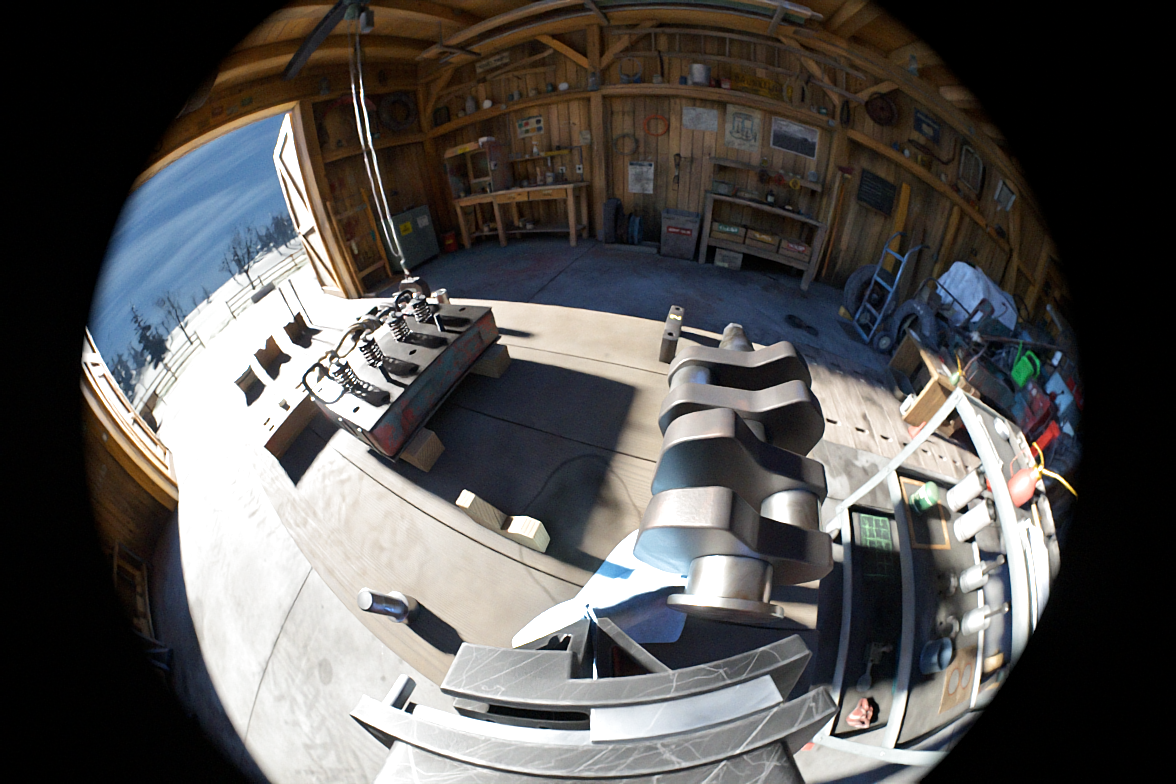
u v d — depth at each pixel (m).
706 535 0.121
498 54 1.755
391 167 2.709
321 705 0.384
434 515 0.267
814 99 1.179
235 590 0.578
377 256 3.237
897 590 0.477
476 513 0.226
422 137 2.773
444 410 0.372
